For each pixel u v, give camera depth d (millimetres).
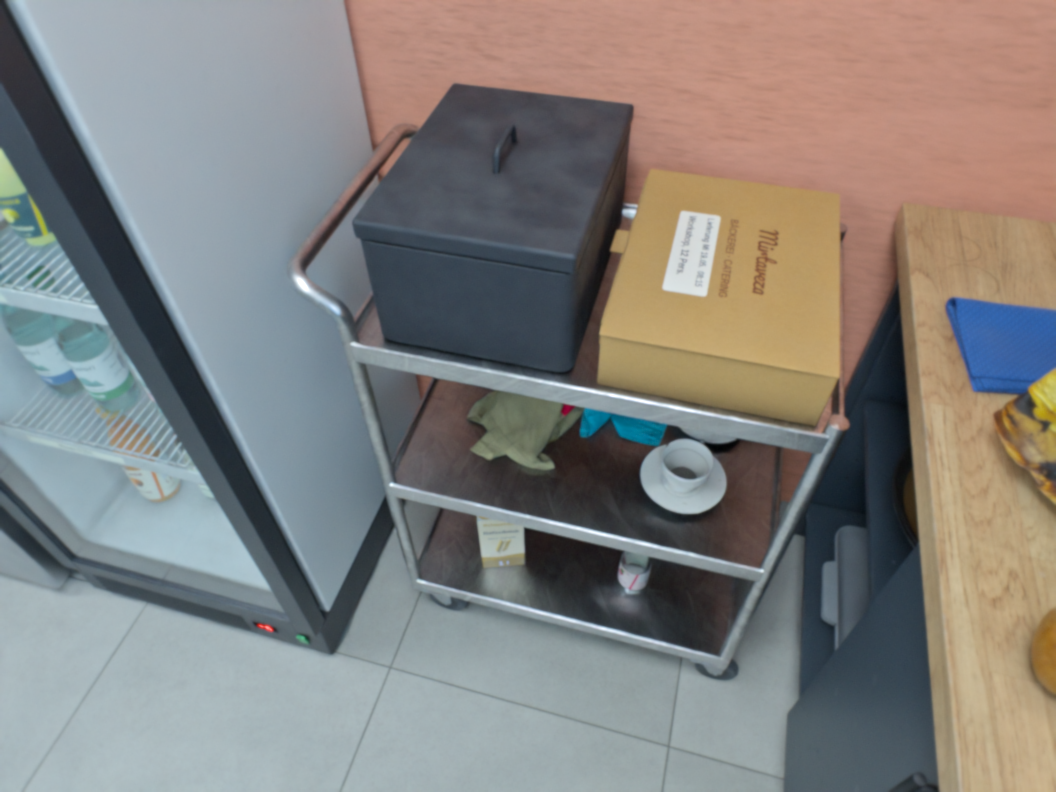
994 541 718
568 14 1049
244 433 1058
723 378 888
